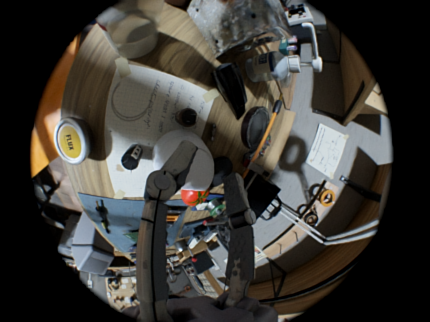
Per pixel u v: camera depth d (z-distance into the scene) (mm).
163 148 91
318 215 146
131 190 110
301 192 237
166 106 97
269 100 211
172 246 299
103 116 54
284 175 311
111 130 67
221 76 87
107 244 271
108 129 63
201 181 84
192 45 67
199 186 85
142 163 108
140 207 128
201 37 63
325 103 162
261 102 194
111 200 88
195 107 119
